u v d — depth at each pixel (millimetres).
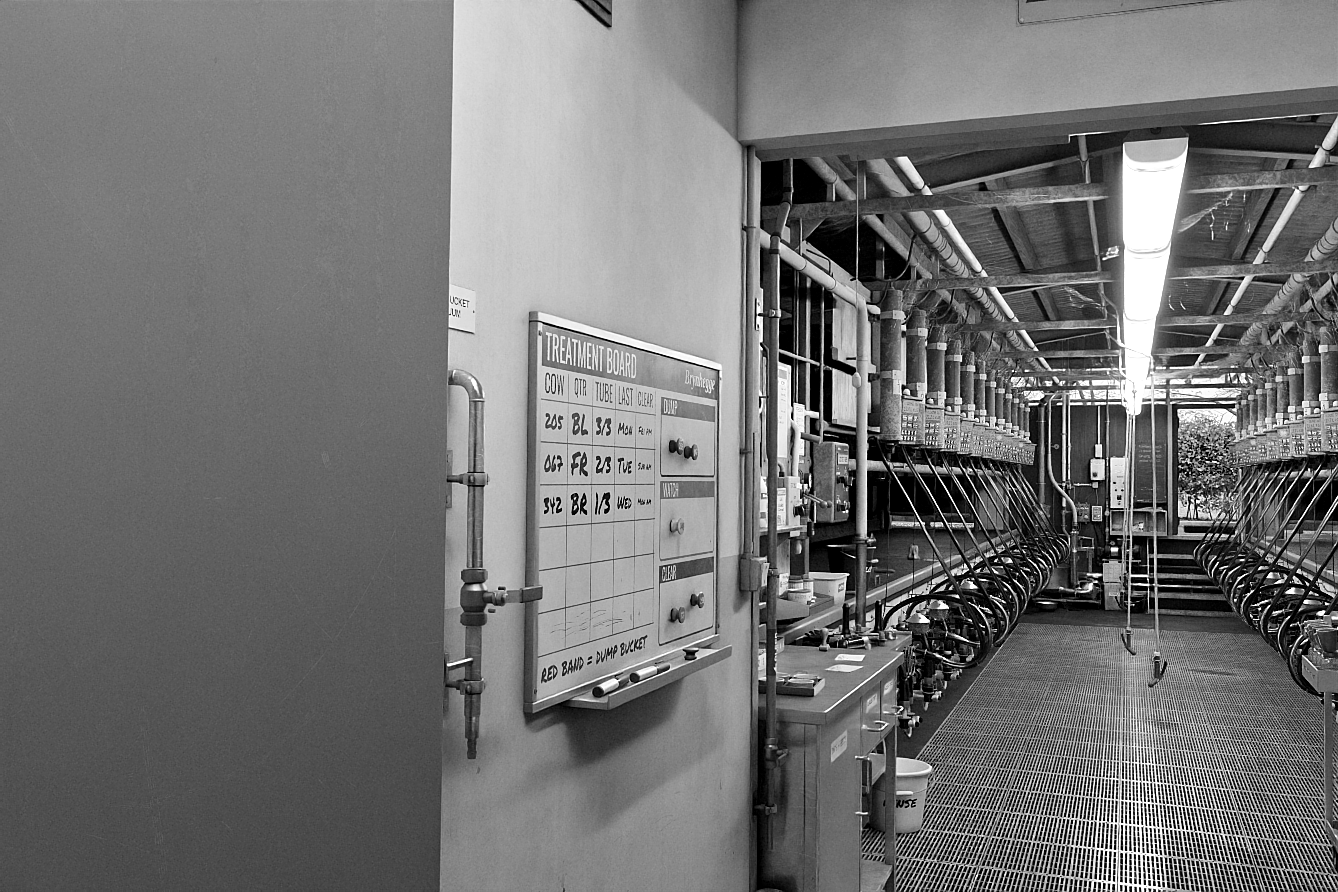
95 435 887
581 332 2065
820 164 4359
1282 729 7365
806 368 5353
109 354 897
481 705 1777
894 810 4100
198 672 959
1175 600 14258
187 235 953
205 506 965
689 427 2586
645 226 2384
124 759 905
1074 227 9182
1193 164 7296
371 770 1111
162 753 931
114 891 897
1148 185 3228
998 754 6613
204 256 966
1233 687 8870
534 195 1938
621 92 2272
